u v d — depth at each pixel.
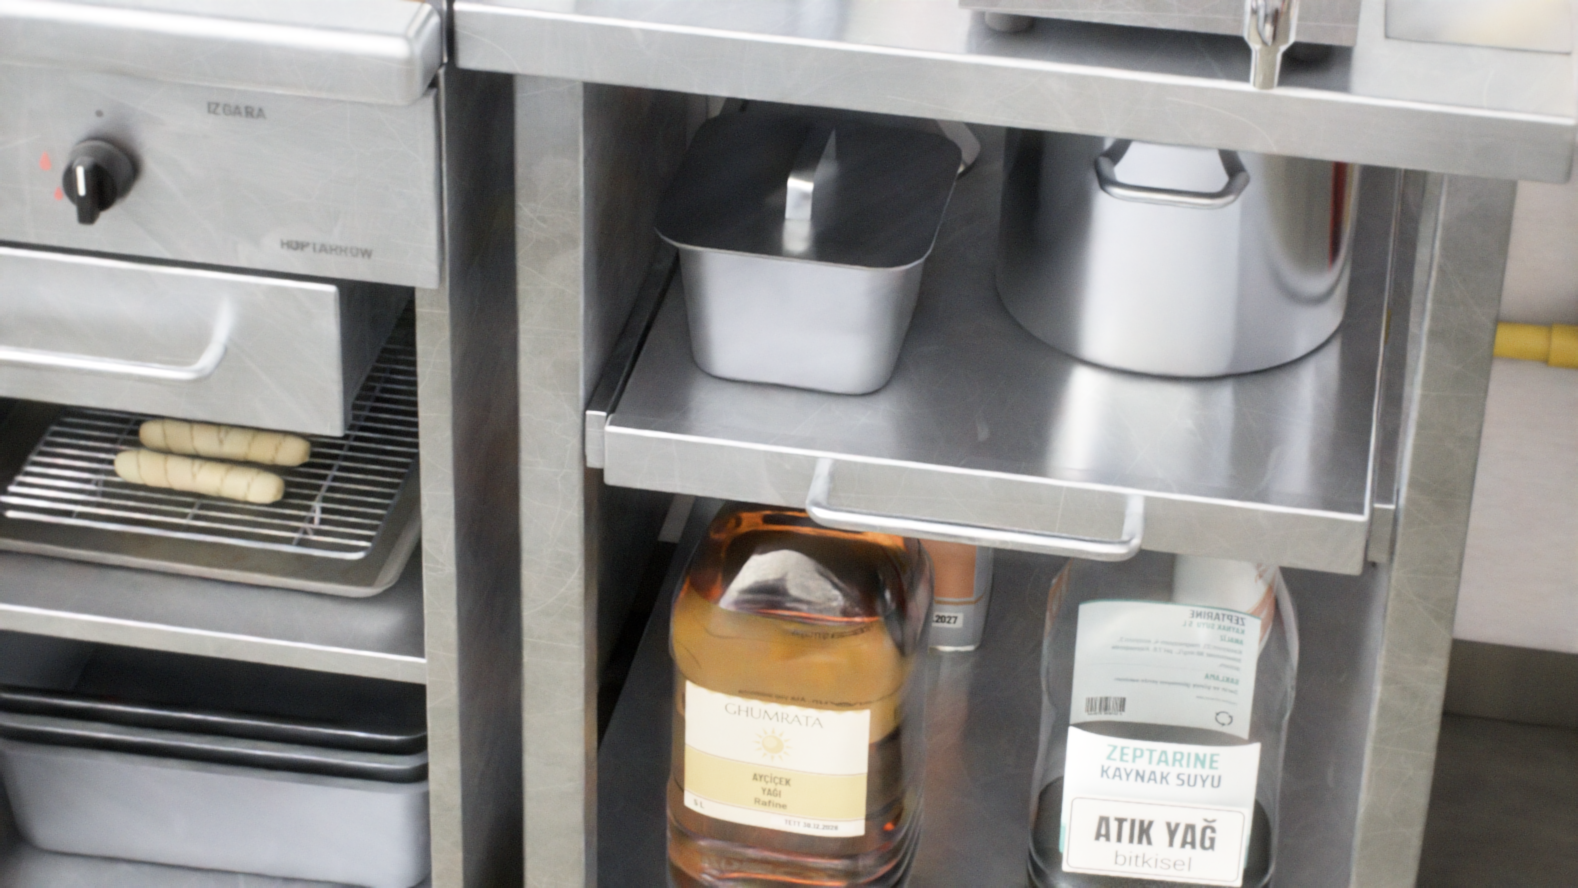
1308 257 2.229
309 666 2.293
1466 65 2.002
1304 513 2.117
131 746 2.455
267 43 2.009
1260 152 1.995
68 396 2.185
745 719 2.334
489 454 2.281
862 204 2.209
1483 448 2.871
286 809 2.465
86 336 2.161
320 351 2.137
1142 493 2.130
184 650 2.304
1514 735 2.972
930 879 2.477
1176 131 1.996
